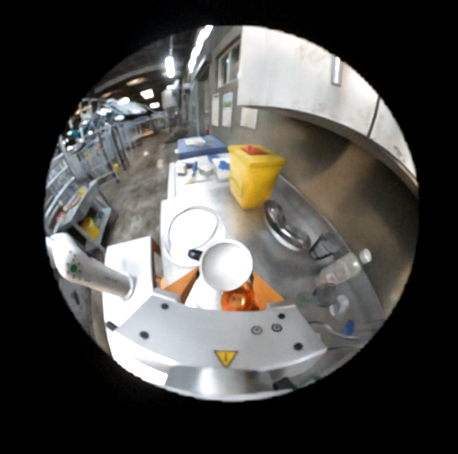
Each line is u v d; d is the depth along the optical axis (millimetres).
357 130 68
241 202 458
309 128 312
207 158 949
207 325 55
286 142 446
